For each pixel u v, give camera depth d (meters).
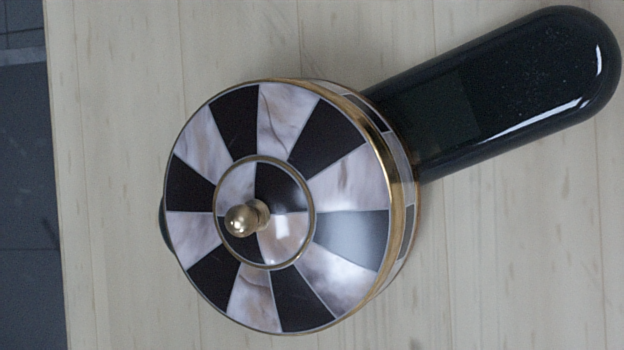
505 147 0.251
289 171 0.244
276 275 0.250
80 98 0.325
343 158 0.240
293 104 0.245
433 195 0.271
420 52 0.270
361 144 0.239
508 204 0.262
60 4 0.327
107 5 0.318
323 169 0.241
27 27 1.456
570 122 0.243
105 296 0.326
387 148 0.244
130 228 0.319
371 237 0.241
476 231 0.266
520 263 0.261
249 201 0.245
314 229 0.244
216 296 0.263
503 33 0.247
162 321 0.316
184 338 0.313
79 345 0.333
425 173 0.259
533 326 0.261
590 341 0.254
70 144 0.329
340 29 0.281
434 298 0.273
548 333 0.259
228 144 0.252
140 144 0.315
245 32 0.295
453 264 0.270
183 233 0.264
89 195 0.326
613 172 0.249
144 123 0.314
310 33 0.285
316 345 0.291
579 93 0.238
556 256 0.257
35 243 1.476
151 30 0.310
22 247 1.488
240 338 0.303
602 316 0.252
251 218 0.236
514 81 0.245
